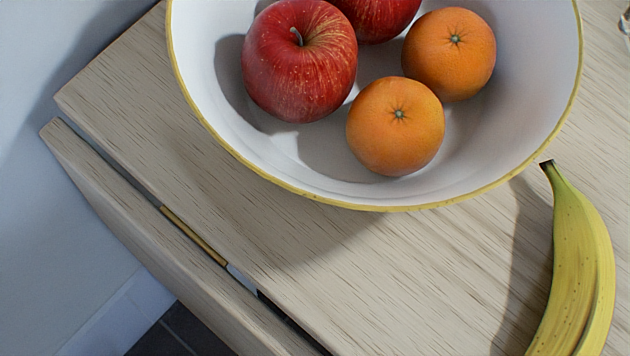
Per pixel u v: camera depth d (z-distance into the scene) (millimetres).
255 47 410
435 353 412
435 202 359
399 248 438
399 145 407
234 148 372
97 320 912
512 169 368
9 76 460
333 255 436
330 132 456
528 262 434
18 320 729
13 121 497
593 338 383
